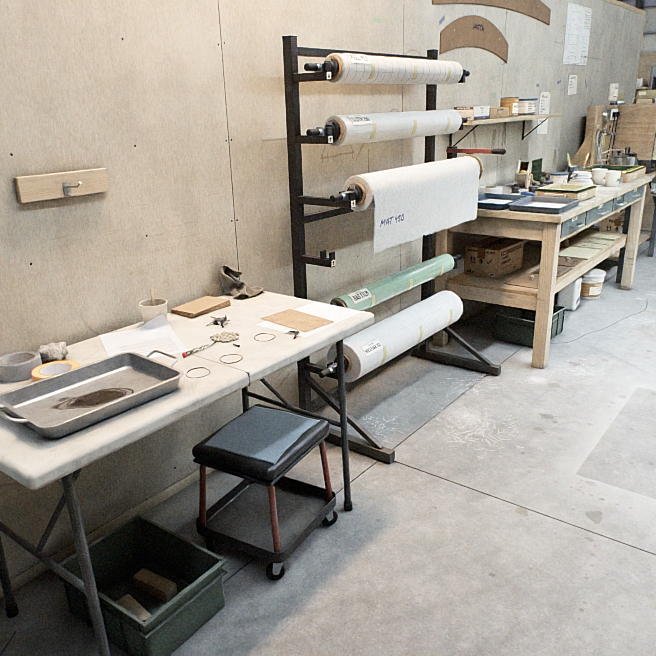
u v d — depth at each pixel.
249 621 1.834
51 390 1.579
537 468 2.552
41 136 1.773
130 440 1.411
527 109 4.063
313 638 1.770
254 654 1.724
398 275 2.946
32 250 1.814
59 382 1.594
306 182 2.714
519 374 3.427
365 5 2.807
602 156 5.083
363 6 2.798
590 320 4.223
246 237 2.489
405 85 3.179
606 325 4.122
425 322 3.067
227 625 1.822
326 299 2.987
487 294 3.572
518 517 2.257
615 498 2.348
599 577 1.965
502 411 3.026
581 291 4.659
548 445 2.719
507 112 3.768
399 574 2.000
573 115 5.246
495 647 1.724
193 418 2.443
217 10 2.173
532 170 4.405
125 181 2.012
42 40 1.727
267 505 2.220
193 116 2.176
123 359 1.723
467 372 3.470
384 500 2.374
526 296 3.434
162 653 1.697
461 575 1.989
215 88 2.229
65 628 1.828
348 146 2.901
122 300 2.087
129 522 2.013
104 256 2.003
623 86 6.247
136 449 2.250
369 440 2.643
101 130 1.914
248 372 1.681
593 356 3.637
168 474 2.395
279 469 1.874
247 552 1.985
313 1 2.540
